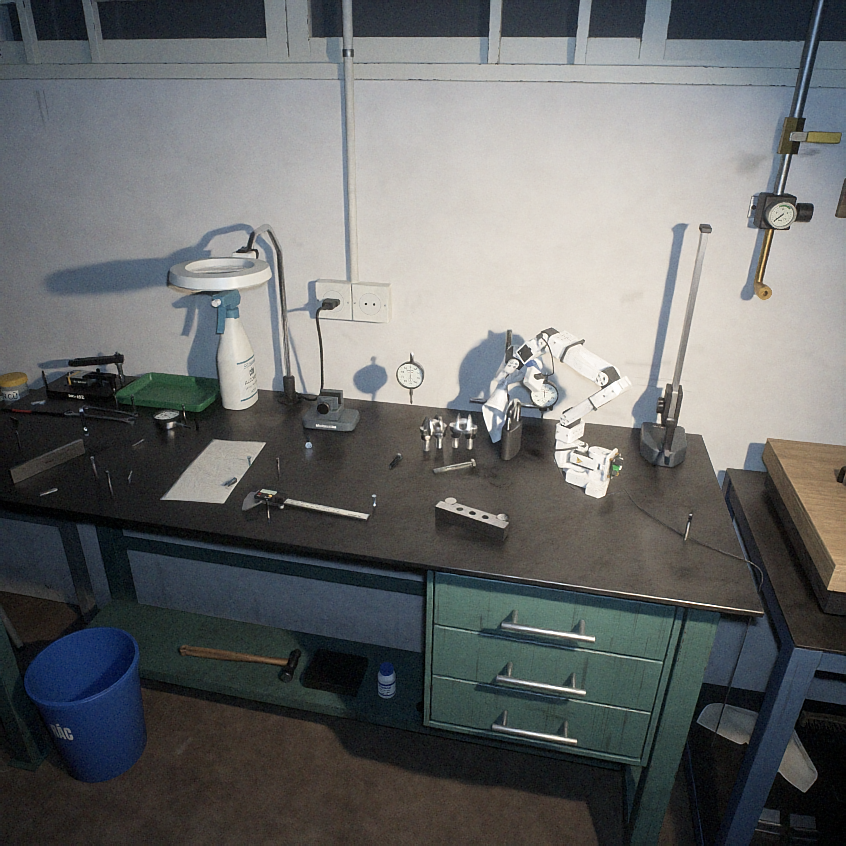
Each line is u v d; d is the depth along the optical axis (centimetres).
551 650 115.6
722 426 148.4
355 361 160.8
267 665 177.1
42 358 180.4
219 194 150.4
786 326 136.6
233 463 134.5
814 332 135.9
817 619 103.6
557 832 154.1
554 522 117.9
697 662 109.9
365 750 173.1
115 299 167.7
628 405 151.0
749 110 122.1
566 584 102.8
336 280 151.9
